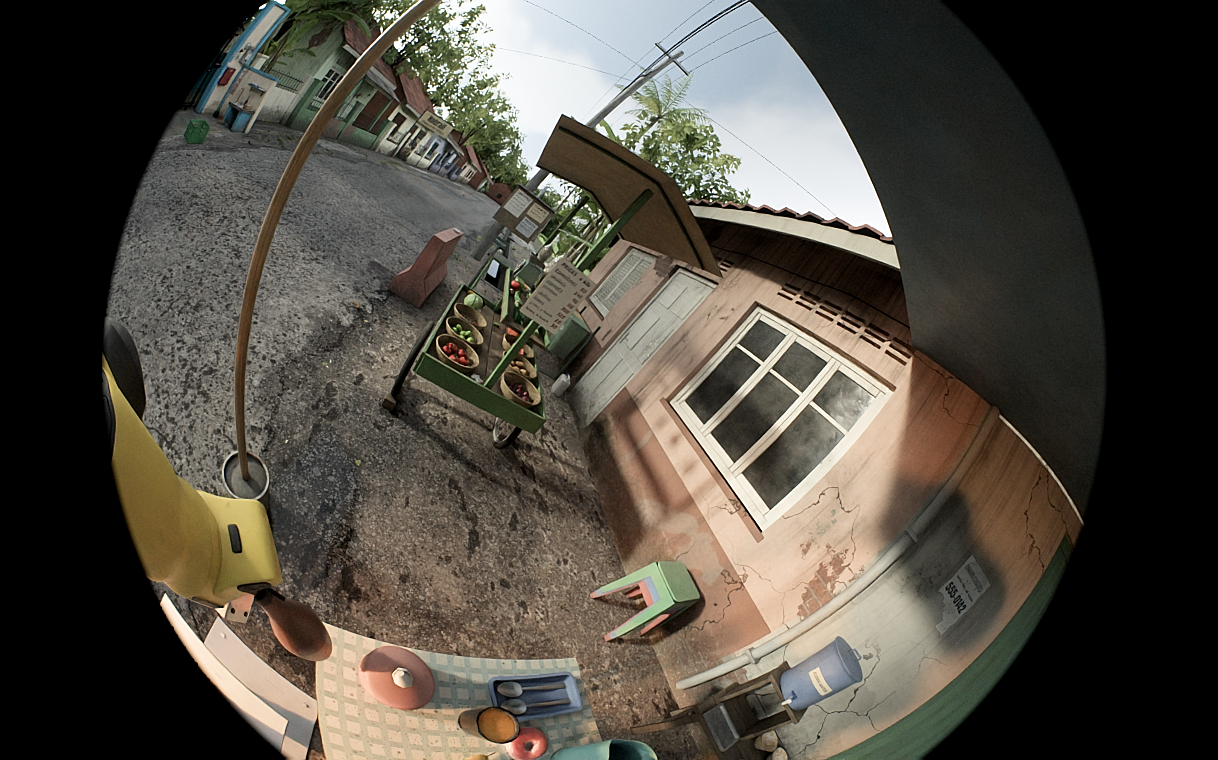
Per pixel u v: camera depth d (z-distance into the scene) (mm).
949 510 699
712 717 681
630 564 1972
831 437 1496
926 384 1063
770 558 1336
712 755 653
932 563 641
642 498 2241
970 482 654
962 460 718
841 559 1043
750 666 998
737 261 2772
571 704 411
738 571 1423
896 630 585
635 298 3898
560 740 307
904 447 1055
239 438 452
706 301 2844
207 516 56
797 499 1457
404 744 138
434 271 3081
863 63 241
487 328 2137
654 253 4161
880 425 1219
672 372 2724
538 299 1309
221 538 61
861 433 1335
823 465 1446
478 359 1566
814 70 386
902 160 408
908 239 648
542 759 242
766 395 1997
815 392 1699
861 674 504
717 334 2532
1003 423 572
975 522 537
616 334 3843
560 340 3944
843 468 1290
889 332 1360
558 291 1316
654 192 1316
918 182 413
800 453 1608
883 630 640
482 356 1761
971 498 615
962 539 562
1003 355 412
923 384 1079
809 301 1980
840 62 293
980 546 448
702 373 2531
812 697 535
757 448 1844
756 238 2709
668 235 1586
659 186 1202
